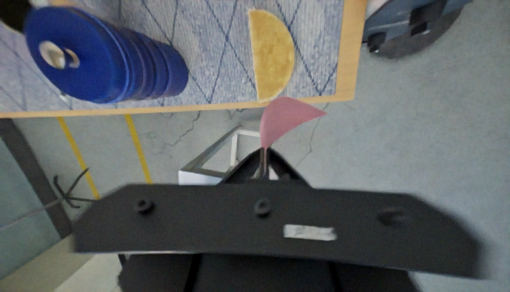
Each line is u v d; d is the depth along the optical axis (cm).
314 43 29.3
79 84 22.0
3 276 169.0
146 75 24.8
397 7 24.1
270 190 5.9
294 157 136.6
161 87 28.6
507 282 139.5
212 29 31.3
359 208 5.4
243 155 143.8
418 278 151.8
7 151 168.0
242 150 142.5
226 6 29.8
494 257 135.3
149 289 6.7
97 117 155.6
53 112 43.0
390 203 5.6
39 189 184.2
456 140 115.0
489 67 102.0
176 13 31.5
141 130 152.7
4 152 166.6
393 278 6.8
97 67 20.9
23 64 40.0
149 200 5.5
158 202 5.7
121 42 21.5
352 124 121.4
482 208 125.8
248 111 130.9
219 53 32.3
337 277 6.9
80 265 167.8
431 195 128.4
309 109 16.9
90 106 40.7
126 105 39.2
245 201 5.7
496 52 99.9
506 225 126.9
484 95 106.0
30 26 20.7
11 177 169.7
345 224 5.1
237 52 31.7
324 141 128.4
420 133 116.7
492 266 137.6
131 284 6.9
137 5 32.3
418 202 5.6
